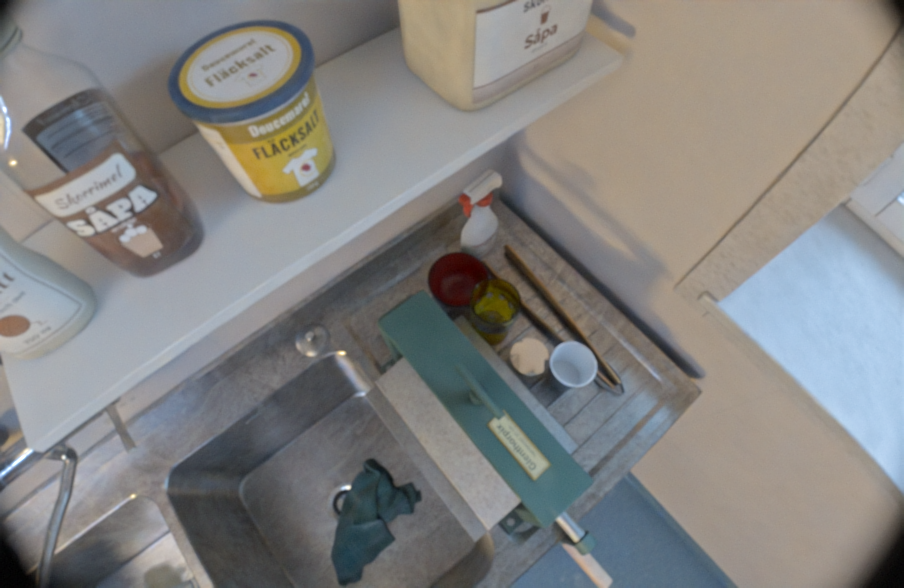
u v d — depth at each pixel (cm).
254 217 41.8
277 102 31.7
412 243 96.1
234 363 83.6
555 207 94.6
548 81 49.8
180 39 39.3
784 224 52.5
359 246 86.3
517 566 70.4
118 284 38.7
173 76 32.9
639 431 79.9
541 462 58.6
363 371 85.9
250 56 33.9
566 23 45.1
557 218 96.5
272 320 84.1
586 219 88.4
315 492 101.2
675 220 69.5
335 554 92.1
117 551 85.9
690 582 140.7
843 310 68.6
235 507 95.4
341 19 49.3
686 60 51.9
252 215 41.9
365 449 105.5
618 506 153.1
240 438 87.7
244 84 32.3
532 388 84.2
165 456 78.3
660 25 51.8
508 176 102.4
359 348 87.7
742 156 53.5
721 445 95.8
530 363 79.6
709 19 46.5
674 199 67.1
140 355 35.7
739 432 87.4
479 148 45.9
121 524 79.2
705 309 73.6
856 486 66.5
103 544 79.7
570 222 93.5
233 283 38.7
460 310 86.7
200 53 34.3
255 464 102.1
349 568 91.4
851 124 39.4
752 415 80.9
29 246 40.8
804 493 79.9
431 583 92.5
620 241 83.9
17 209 38.9
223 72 33.1
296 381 86.6
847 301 69.3
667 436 114.9
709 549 135.8
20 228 40.4
